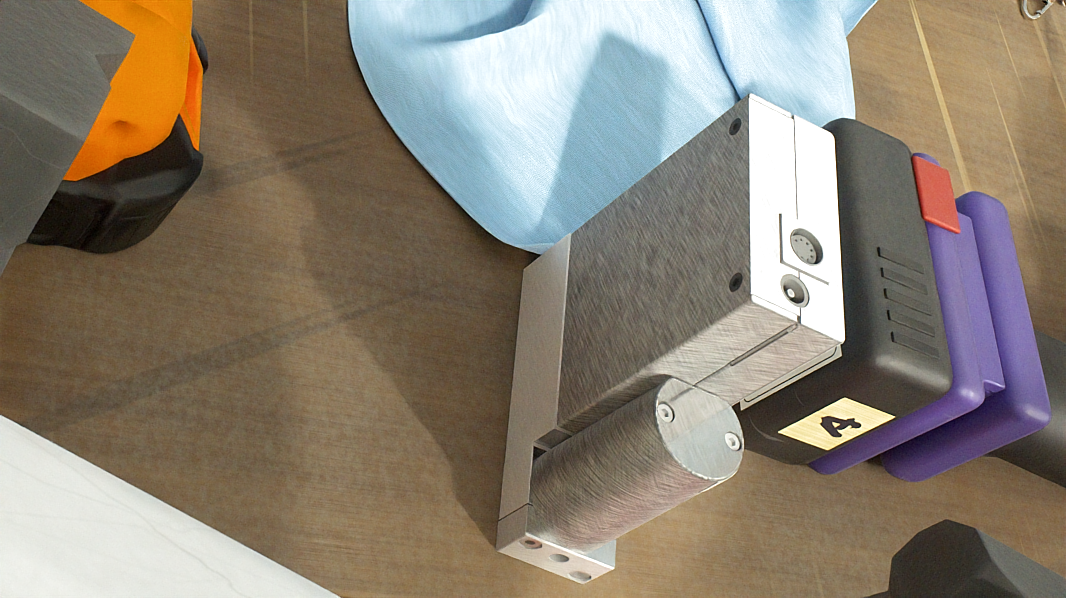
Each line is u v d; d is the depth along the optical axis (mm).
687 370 387
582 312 431
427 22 509
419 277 457
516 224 481
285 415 413
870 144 473
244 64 468
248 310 424
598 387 407
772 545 466
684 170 412
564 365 428
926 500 505
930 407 447
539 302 457
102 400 391
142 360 402
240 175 446
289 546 394
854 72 606
